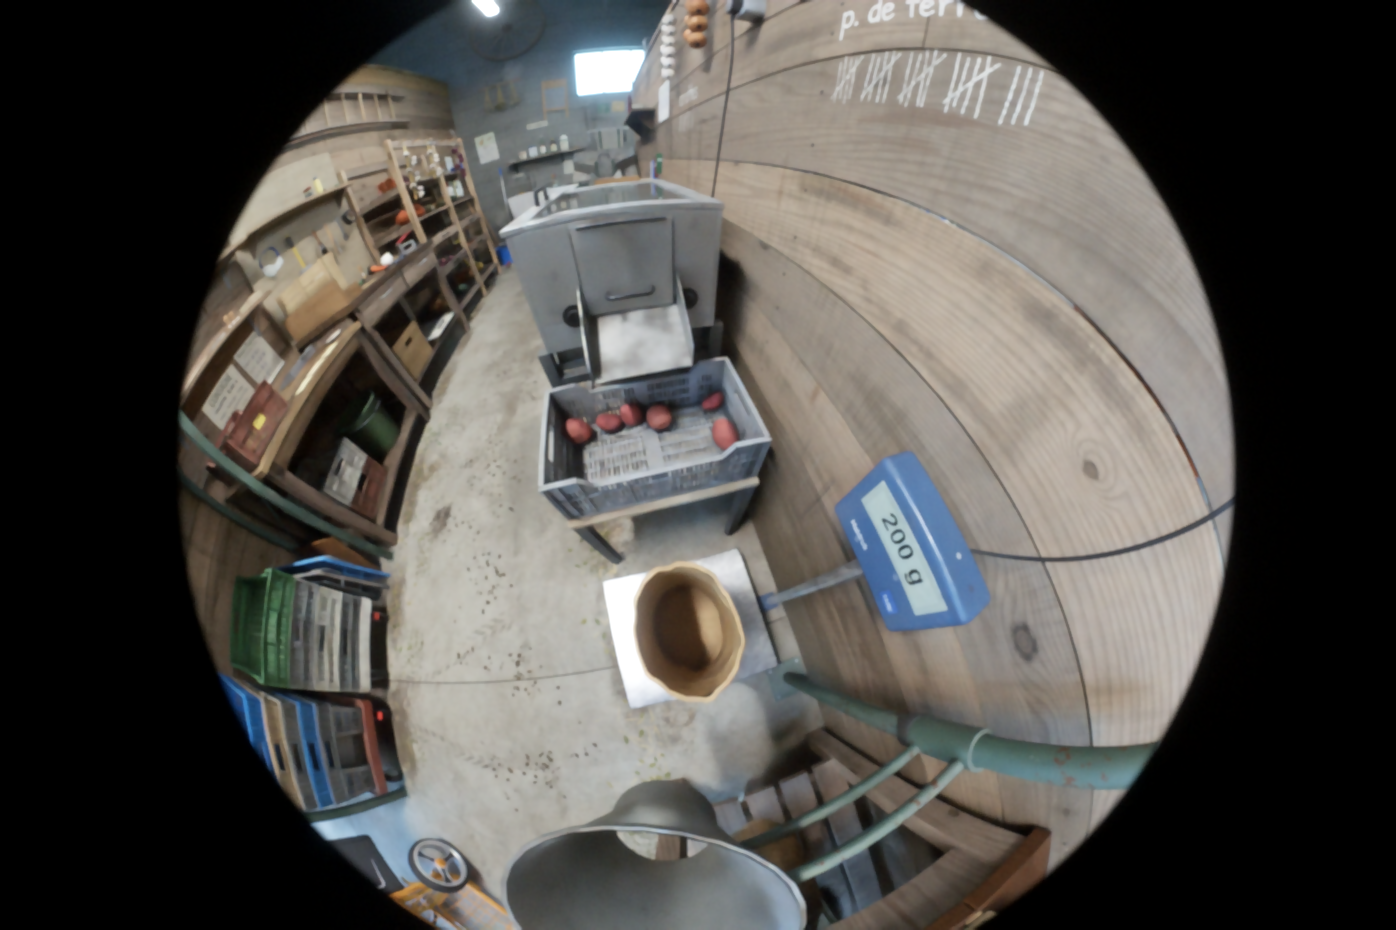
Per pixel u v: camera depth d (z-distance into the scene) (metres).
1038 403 0.160
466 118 1.337
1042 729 0.119
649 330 0.594
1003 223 0.127
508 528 1.055
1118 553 0.080
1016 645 0.187
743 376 0.888
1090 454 0.116
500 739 0.616
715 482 0.704
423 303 1.776
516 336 1.814
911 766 0.329
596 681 0.792
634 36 1.120
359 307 0.711
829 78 0.174
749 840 0.175
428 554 0.939
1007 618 0.205
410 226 1.041
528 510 1.107
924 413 0.306
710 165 0.631
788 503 0.779
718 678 0.519
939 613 0.233
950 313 0.227
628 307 0.578
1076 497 0.132
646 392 0.750
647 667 0.461
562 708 0.724
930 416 0.297
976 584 0.217
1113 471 0.095
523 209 2.574
